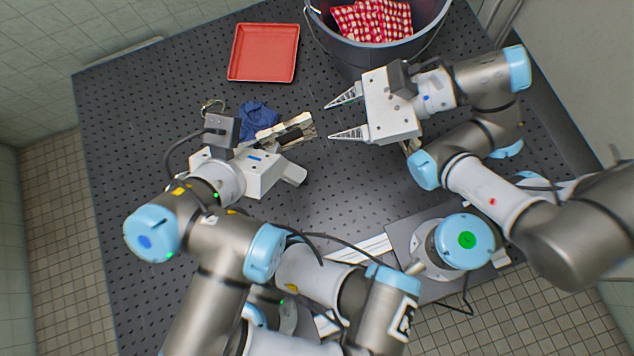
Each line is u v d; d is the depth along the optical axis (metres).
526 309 1.395
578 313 1.374
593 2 1.057
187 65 1.016
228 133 0.459
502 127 0.520
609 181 0.376
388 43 0.704
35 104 1.600
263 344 0.384
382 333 0.428
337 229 0.841
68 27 1.316
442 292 0.737
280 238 0.383
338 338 1.433
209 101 0.944
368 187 0.861
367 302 0.447
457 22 0.963
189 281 0.841
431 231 0.649
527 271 1.433
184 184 0.410
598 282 1.362
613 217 0.346
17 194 1.732
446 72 0.465
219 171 0.465
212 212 0.386
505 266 0.782
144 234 0.371
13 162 1.779
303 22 1.012
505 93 0.489
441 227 0.575
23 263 1.626
